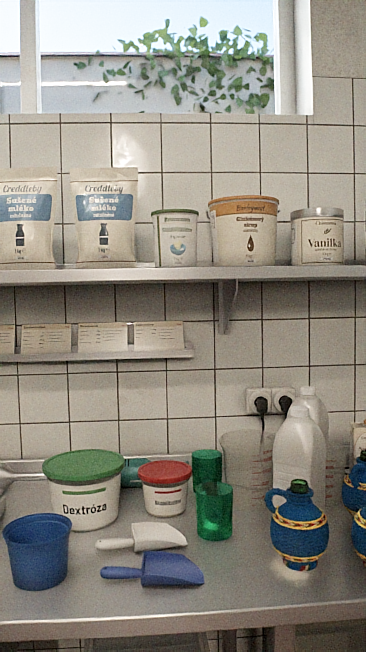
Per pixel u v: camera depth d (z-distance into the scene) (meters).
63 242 1.465
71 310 1.477
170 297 1.497
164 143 1.467
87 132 1.449
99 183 1.284
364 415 1.564
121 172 1.289
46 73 4.198
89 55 4.391
